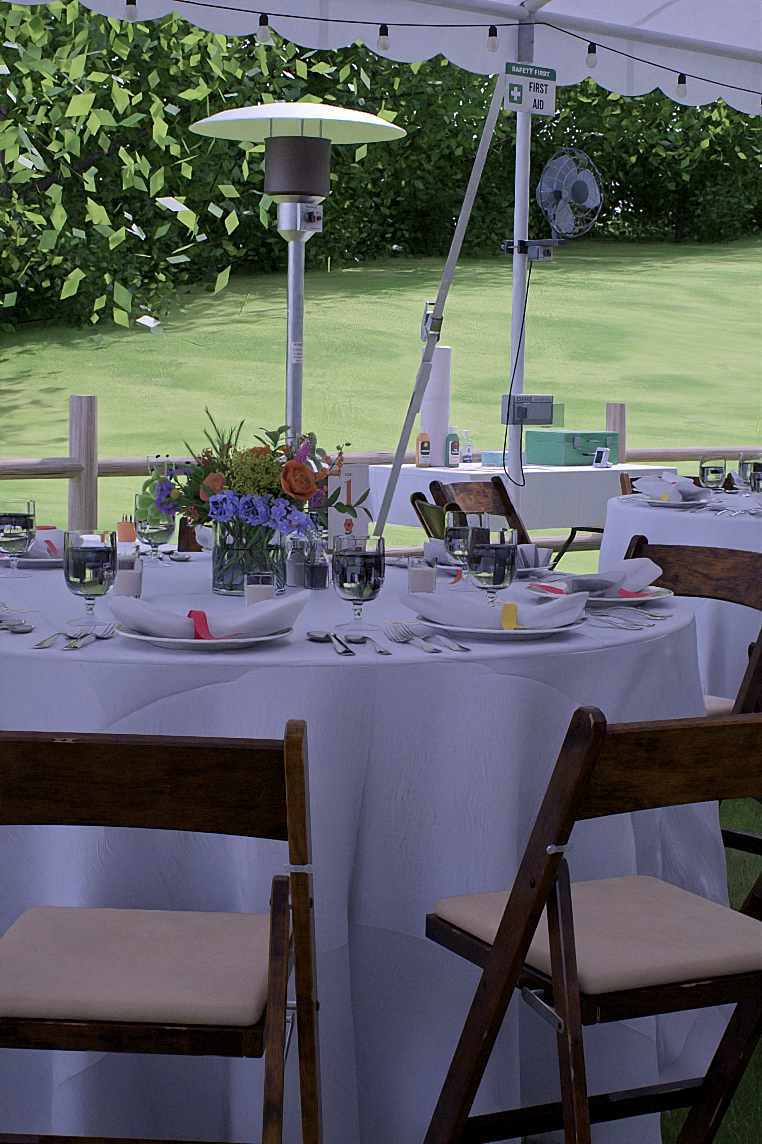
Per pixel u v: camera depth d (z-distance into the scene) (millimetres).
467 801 2740
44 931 2425
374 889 2779
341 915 2702
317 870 2675
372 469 8333
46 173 43933
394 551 8959
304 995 2251
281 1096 2158
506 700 2781
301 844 2125
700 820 3229
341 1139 2731
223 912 2533
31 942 2379
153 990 2207
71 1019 2184
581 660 2876
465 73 46892
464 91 46752
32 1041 2176
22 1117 2849
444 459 8315
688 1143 2767
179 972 2271
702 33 7911
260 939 2411
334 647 2801
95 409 7837
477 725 2751
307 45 6710
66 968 2278
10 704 2728
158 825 2108
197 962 2311
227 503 3263
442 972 2748
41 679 2700
